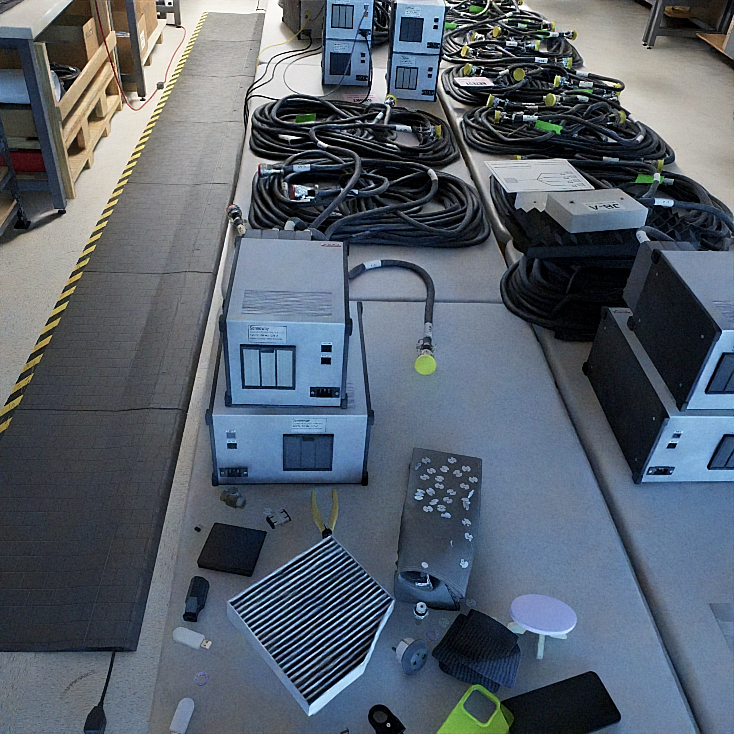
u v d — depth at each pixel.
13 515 2.118
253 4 6.842
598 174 2.345
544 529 1.272
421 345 1.616
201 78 5.138
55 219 3.478
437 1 2.739
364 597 1.082
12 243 3.286
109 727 1.679
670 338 1.295
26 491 2.189
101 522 2.106
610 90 2.921
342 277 1.202
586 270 1.807
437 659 1.061
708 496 1.357
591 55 6.228
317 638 1.028
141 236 3.395
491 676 1.021
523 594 1.167
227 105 4.734
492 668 1.022
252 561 1.170
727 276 1.284
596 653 1.095
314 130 2.410
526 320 1.739
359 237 1.966
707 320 1.181
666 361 1.309
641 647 1.107
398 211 2.043
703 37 6.309
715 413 1.270
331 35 2.866
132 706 1.719
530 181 2.172
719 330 1.151
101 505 2.157
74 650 1.811
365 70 2.962
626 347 1.410
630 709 1.031
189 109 4.667
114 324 2.858
